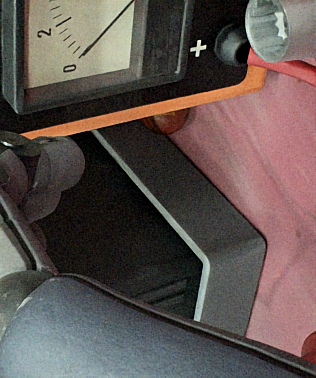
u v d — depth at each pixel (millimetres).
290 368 95
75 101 225
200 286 309
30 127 233
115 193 342
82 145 368
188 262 313
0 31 209
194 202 327
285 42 206
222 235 312
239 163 319
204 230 314
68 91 224
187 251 316
